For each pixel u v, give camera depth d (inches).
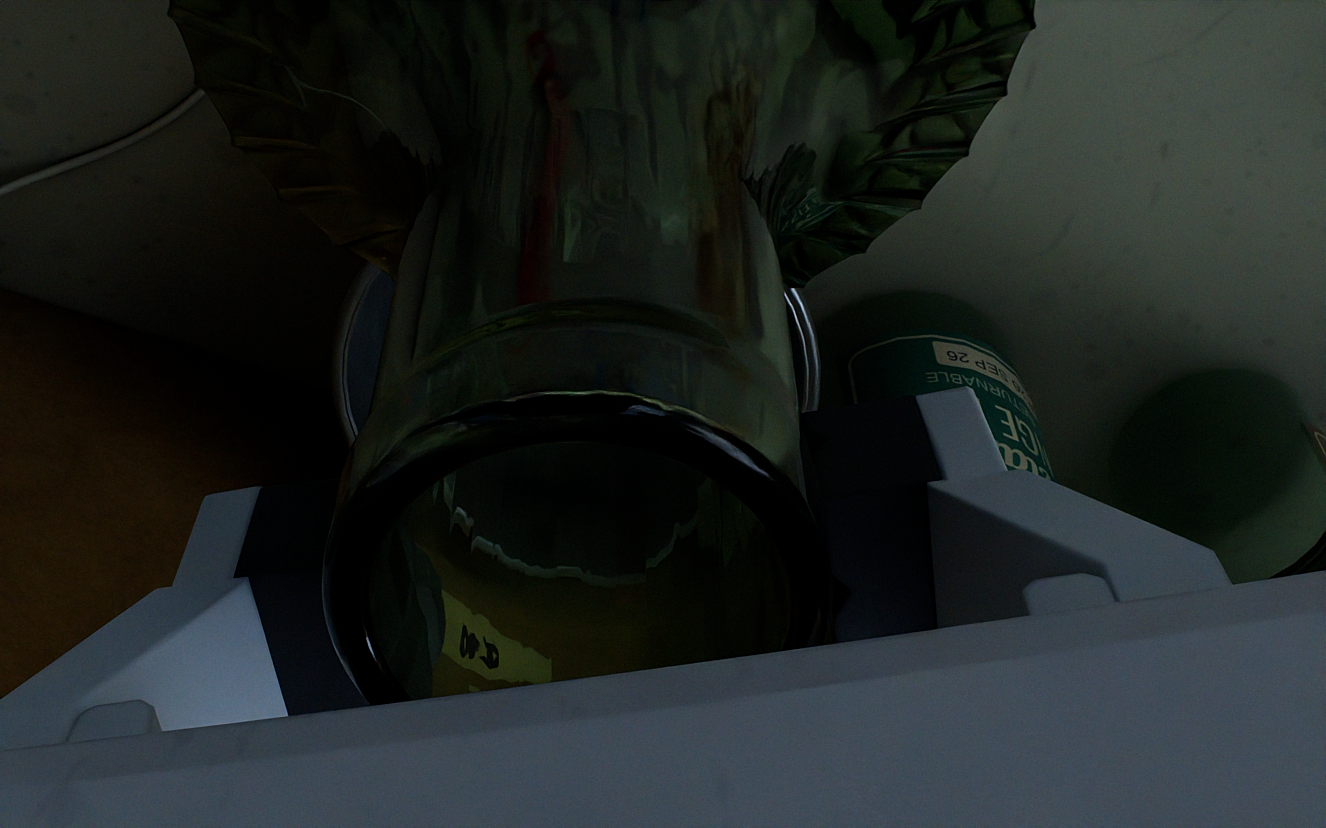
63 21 16.46
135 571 15.60
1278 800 3.49
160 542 16.00
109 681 5.00
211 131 17.14
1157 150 17.44
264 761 4.04
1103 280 18.25
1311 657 3.86
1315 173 17.59
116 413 17.15
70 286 18.06
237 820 3.87
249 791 3.96
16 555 15.17
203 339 18.45
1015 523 5.12
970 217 17.83
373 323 16.34
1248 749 3.63
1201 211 17.82
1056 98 17.12
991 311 18.44
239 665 5.49
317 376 18.73
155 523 16.17
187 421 17.47
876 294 18.30
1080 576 4.80
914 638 4.19
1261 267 18.19
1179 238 17.99
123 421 17.10
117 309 18.23
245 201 17.57
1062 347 18.69
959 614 5.54
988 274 18.19
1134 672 3.91
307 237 17.81
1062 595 4.73
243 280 18.07
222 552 5.64
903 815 3.62
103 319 18.29
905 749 3.79
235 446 17.46
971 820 3.58
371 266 14.61
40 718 4.85
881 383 16.92
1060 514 5.13
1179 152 17.45
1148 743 3.70
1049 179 17.60
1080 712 3.82
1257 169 17.56
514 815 3.78
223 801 3.94
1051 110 17.19
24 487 15.86
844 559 5.57
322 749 4.06
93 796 4.00
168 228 17.72
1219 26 16.71
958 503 5.32
